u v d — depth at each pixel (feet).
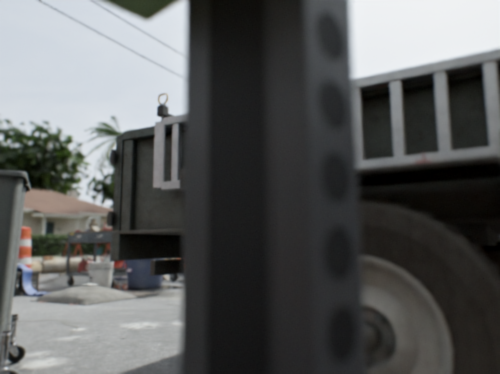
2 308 5.776
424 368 3.211
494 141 3.527
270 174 1.783
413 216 3.220
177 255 6.749
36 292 17.230
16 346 7.076
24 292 18.169
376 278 3.459
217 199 1.993
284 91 1.784
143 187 5.781
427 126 4.034
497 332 2.846
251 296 1.787
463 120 3.886
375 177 3.523
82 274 20.755
